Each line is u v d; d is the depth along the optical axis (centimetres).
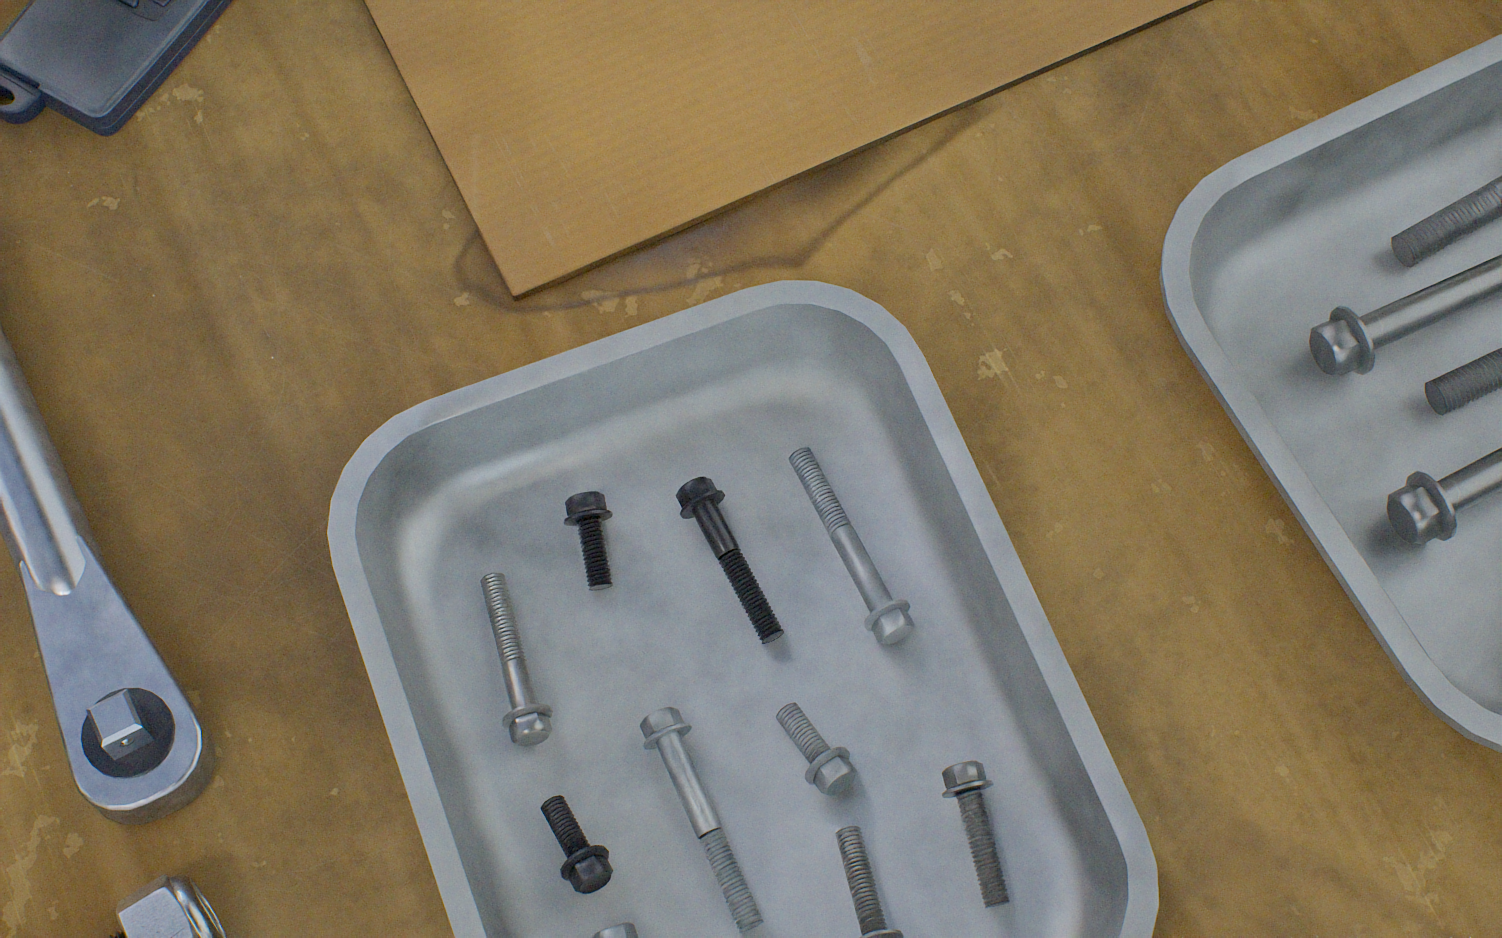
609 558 51.8
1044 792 48.8
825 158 56.1
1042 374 53.8
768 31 57.7
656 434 53.0
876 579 50.5
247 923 48.7
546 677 50.6
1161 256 55.1
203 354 54.6
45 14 57.6
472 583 51.6
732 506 52.3
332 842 49.4
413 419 50.6
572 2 58.3
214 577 52.2
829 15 57.9
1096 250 55.2
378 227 56.0
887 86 56.9
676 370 52.3
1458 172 55.5
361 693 50.9
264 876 49.1
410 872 49.1
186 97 57.8
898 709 50.1
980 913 48.1
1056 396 53.6
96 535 52.7
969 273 55.0
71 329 55.0
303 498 53.0
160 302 55.3
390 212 56.2
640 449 52.9
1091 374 53.8
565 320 54.8
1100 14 57.7
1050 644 48.0
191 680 51.1
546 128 56.7
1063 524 52.2
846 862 48.0
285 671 51.1
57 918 48.9
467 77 57.4
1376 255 54.6
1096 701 50.3
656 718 49.0
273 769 50.2
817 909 48.2
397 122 57.3
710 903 48.3
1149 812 49.2
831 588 51.3
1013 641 48.7
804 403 53.3
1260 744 49.8
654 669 50.6
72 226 56.3
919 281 55.0
